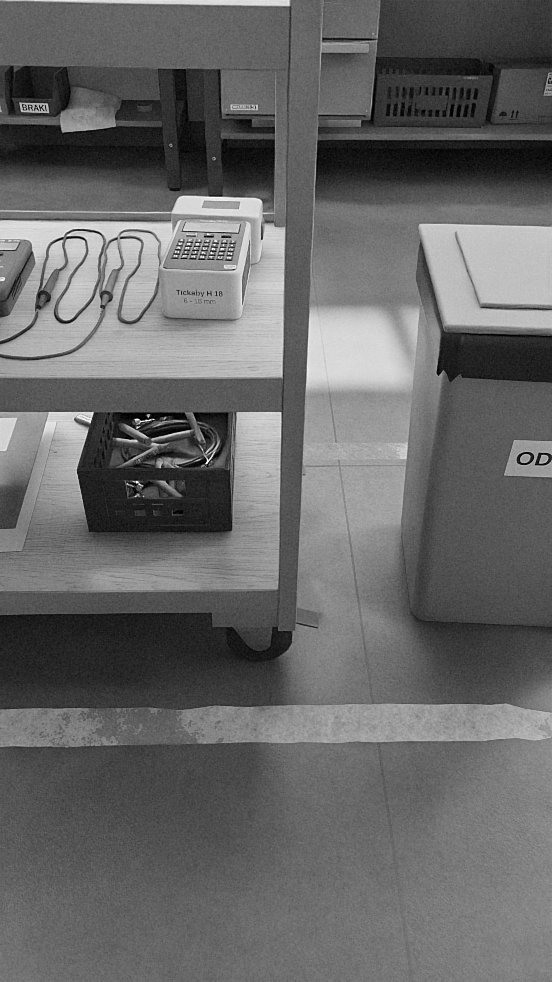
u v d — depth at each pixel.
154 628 1.196
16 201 2.688
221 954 0.842
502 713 1.084
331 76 2.429
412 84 2.676
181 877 0.904
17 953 0.842
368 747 1.040
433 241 1.027
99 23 0.570
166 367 0.807
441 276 0.939
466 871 0.915
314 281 2.211
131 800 0.977
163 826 0.951
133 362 0.815
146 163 3.052
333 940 0.854
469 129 2.753
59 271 0.980
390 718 1.075
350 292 2.157
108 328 0.873
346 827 0.953
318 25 0.573
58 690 1.105
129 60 0.585
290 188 0.649
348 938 0.856
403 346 1.917
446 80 2.665
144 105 2.884
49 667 1.136
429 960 0.841
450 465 0.988
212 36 0.576
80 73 3.059
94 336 0.858
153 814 0.963
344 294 2.146
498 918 0.875
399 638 1.187
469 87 2.677
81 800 0.976
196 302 0.879
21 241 0.987
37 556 1.035
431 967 0.836
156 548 1.050
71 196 2.738
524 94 2.744
